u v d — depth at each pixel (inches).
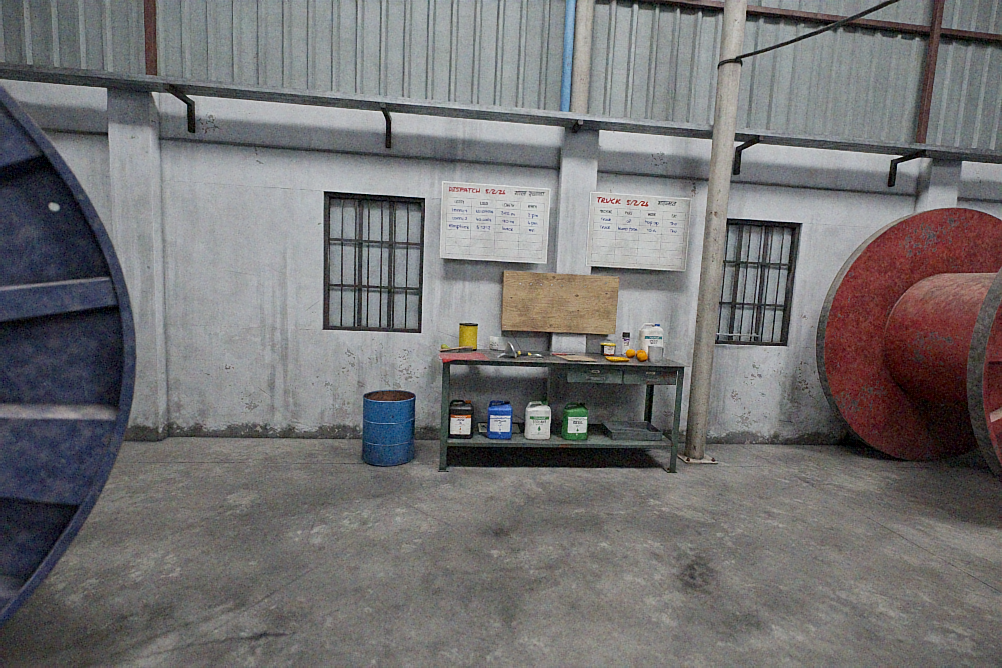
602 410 167.41
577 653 69.67
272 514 106.28
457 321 158.73
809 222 167.68
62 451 56.72
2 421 52.29
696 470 145.61
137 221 141.02
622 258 157.14
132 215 140.70
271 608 76.10
